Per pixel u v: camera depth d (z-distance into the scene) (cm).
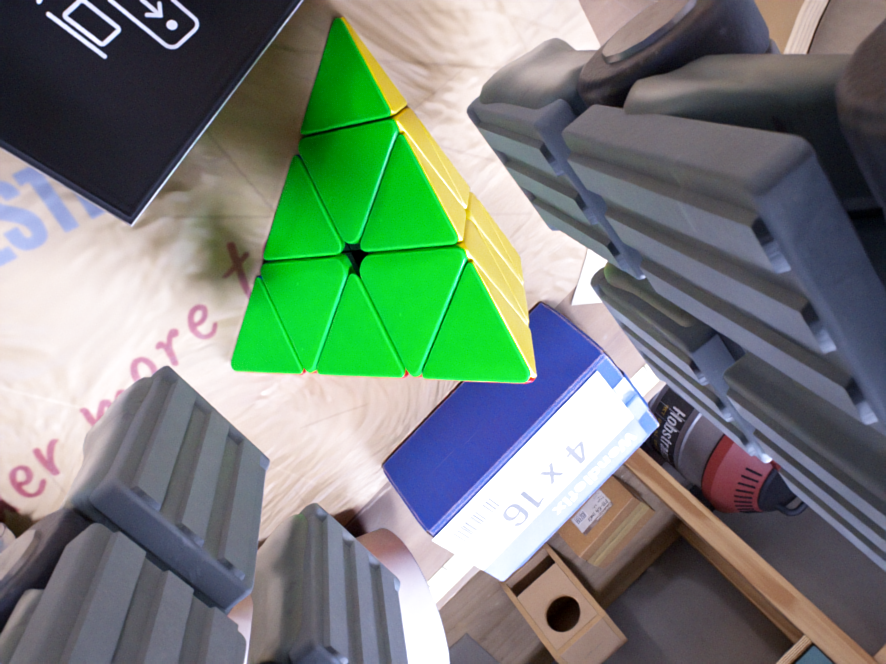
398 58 19.5
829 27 19.4
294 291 19.7
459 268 16.7
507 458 24.3
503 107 8.0
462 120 21.4
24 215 17.0
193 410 9.6
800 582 181.2
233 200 19.3
